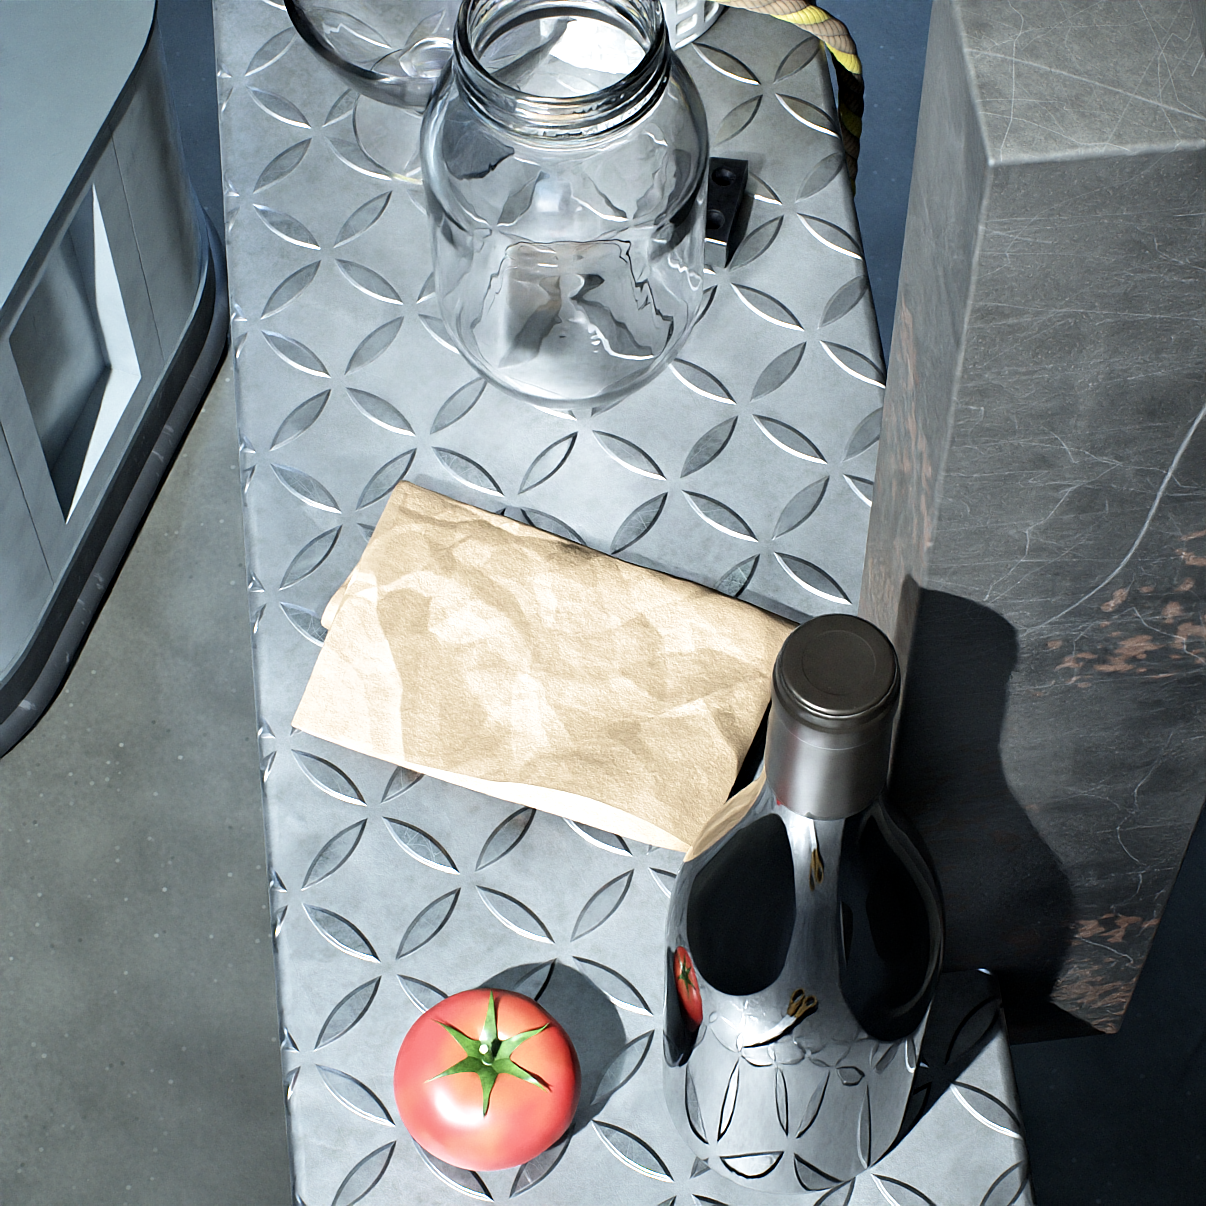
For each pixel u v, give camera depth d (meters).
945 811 0.922
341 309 1.165
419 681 1.078
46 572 1.687
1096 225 0.664
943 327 0.718
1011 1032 1.096
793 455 1.133
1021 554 0.789
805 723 0.758
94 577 1.749
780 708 0.763
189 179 1.771
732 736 1.058
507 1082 0.973
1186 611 0.827
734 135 1.202
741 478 1.129
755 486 1.127
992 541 0.782
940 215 0.705
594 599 1.087
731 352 1.155
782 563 1.112
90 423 1.725
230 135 1.205
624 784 1.044
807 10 1.204
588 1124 1.013
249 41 1.227
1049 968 1.045
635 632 1.083
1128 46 0.655
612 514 1.122
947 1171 1.004
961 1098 1.016
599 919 1.048
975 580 0.799
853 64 1.239
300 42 1.226
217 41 1.230
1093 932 1.021
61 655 1.727
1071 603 0.816
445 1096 0.971
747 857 0.837
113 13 1.593
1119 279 0.684
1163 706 0.877
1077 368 0.714
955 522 0.771
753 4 1.187
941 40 0.678
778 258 1.175
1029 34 0.656
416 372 1.152
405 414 1.143
